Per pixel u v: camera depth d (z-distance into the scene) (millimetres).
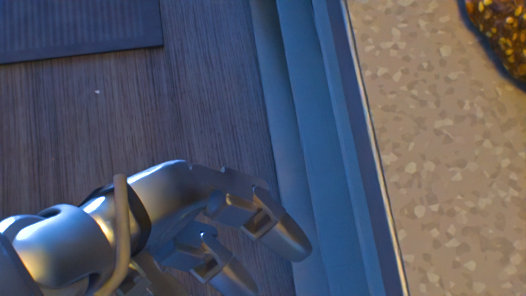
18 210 1379
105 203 523
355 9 444
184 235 612
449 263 387
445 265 387
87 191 1391
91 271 492
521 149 410
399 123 416
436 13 442
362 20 441
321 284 1201
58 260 476
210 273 629
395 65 430
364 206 703
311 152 1014
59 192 1391
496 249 390
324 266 962
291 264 1337
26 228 481
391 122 417
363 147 431
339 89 748
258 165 1408
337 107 741
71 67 1488
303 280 1203
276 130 1301
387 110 419
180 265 618
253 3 1396
